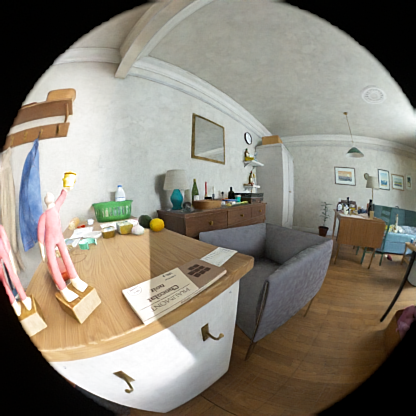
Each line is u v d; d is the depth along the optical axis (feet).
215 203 4.243
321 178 9.258
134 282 0.694
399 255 2.929
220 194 6.368
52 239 0.278
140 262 0.955
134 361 0.381
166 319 0.489
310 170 9.797
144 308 0.471
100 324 0.319
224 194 6.719
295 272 1.559
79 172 2.241
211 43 2.031
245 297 2.134
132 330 0.360
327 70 1.959
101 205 2.252
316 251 1.901
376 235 3.247
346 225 4.382
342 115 4.526
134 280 0.715
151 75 2.903
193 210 3.832
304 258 1.733
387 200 5.043
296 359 1.454
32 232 1.069
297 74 2.975
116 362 0.295
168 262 0.997
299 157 10.228
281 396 0.631
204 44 2.068
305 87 3.643
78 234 1.381
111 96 2.252
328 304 2.807
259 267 2.939
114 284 0.630
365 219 3.721
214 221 4.032
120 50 1.292
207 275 0.786
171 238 1.571
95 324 0.306
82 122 1.899
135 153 3.404
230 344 1.262
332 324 2.010
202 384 0.940
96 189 2.703
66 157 1.840
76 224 1.831
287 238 3.132
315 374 0.845
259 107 6.423
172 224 3.660
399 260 2.581
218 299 0.916
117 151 2.973
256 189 8.719
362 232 3.806
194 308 0.620
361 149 6.113
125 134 3.024
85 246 0.998
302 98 4.582
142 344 0.449
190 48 2.212
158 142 3.900
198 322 0.773
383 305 1.353
